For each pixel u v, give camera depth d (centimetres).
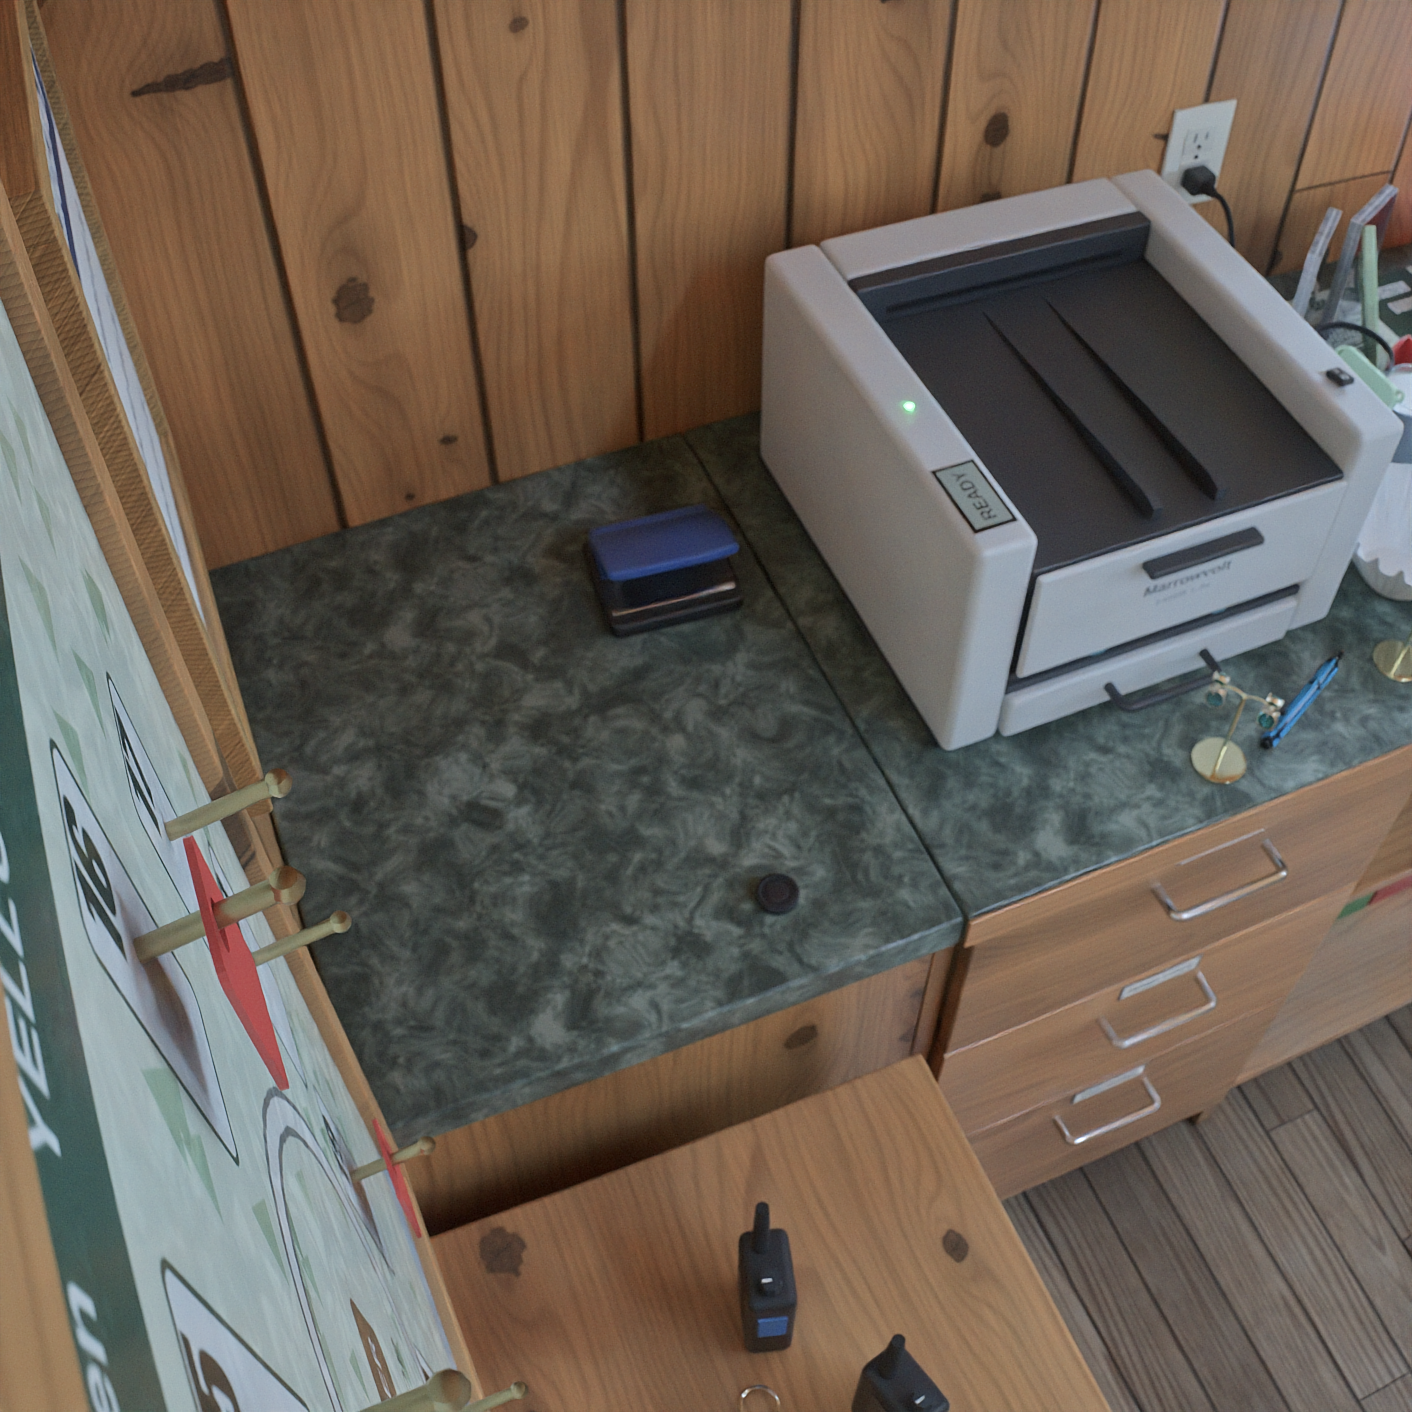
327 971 112.2
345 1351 41.4
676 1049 112.6
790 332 124.7
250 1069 43.8
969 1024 134.9
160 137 104.2
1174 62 134.8
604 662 129.6
